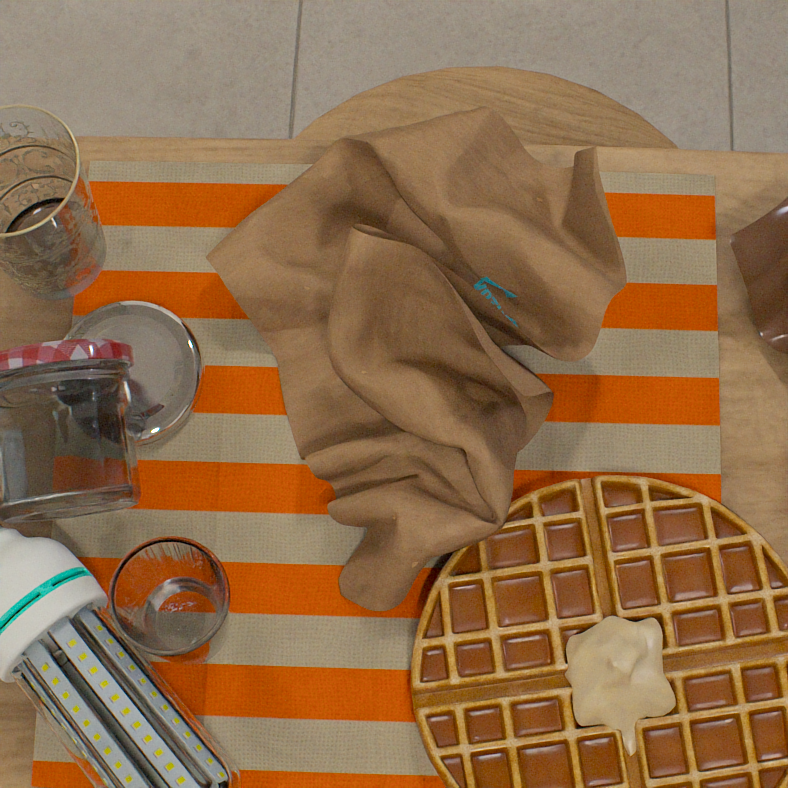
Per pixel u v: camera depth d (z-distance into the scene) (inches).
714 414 34.20
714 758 31.59
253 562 32.96
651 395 34.28
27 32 77.28
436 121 34.31
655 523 32.92
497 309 31.89
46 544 31.03
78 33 77.33
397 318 32.37
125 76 76.70
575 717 31.61
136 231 35.03
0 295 34.53
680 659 32.21
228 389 34.03
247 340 34.37
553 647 31.97
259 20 77.79
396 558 31.72
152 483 33.38
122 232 35.01
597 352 34.53
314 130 47.75
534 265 32.55
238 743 31.86
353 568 32.67
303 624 32.62
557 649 31.93
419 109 47.95
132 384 33.59
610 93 77.16
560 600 32.44
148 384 33.61
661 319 34.79
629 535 32.89
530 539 32.79
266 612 32.66
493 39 77.84
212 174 35.48
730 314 34.91
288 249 34.30
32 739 31.76
